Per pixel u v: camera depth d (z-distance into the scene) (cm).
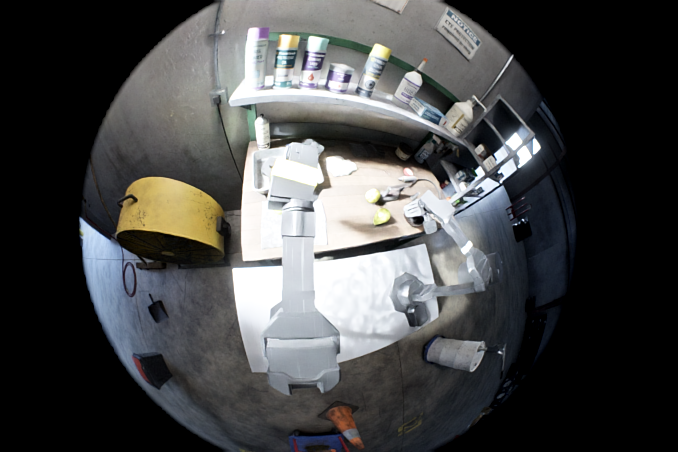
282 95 35.2
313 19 20.2
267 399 75.2
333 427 65.1
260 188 62.6
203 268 115.0
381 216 65.0
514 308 213.2
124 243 36.7
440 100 62.0
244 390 73.7
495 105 46.0
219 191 109.6
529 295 318.9
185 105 36.7
